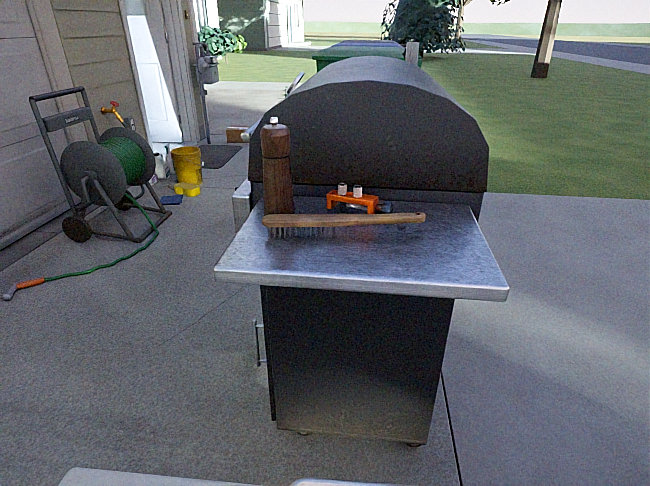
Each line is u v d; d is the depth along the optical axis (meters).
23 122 2.355
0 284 1.997
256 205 0.782
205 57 4.047
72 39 2.520
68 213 2.744
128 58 3.100
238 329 1.719
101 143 2.324
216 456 1.214
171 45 3.948
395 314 0.951
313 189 0.825
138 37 3.891
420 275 0.568
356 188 0.713
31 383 1.453
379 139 0.762
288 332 1.014
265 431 1.290
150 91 4.126
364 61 1.102
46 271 2.105
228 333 1.696
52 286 1.986
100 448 1.234
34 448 1.232
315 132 0.769
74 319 1.767
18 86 2.309
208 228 2.562
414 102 0.724
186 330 1.710
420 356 1.004
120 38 2.989
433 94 0.715
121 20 2.985
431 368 1.019
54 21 2.386
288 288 0.950
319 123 0.760
